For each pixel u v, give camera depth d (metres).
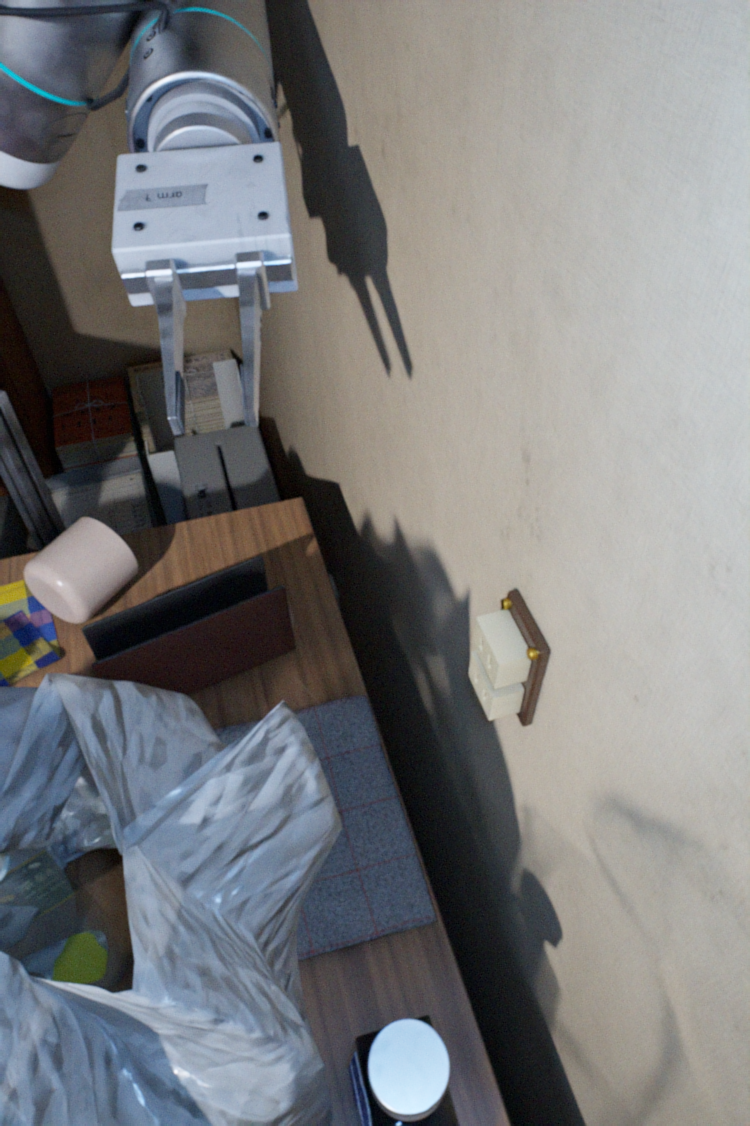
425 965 0.569
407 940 0.581
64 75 0.528
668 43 0.228
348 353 0.776
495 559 0.479
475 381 0.445
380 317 0.622
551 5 0.283
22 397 1.800
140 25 0.513
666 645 0.304
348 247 0.676
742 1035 0.313
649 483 0.290
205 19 0.493
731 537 0.250
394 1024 0.387
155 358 2.147
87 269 1.922
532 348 0.362
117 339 2.075
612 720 0.367
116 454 2.007
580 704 0.400
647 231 0.257
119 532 1.865
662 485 0.282
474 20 0.346
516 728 0.513
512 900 0.623
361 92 0.537
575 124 0.285
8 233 1.812
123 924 0.590
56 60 0.517
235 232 0.434
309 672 0.742
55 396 2.082
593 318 0.303
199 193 0.450
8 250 1.838
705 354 0.242
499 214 0.365
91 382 2.124
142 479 1.999
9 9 0.443
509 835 0.589
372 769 0.665
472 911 0.789
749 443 0.232
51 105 0.544
